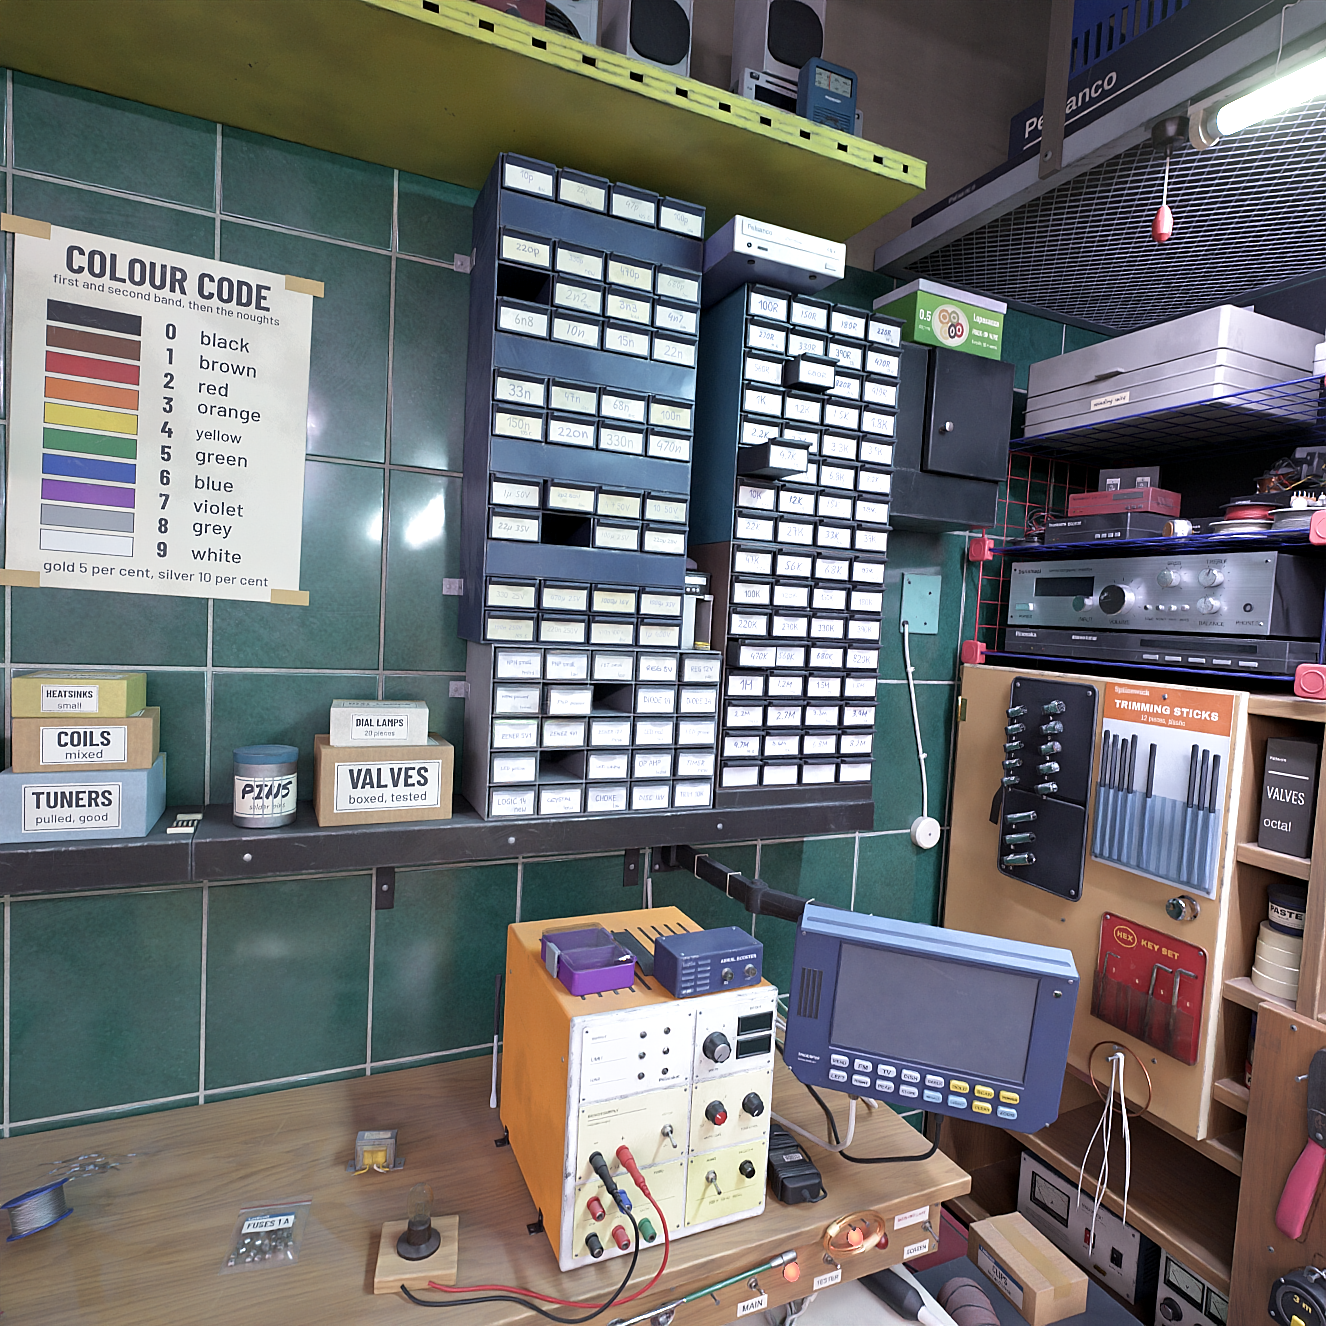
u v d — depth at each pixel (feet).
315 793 3.327
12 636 3.072
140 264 3.137
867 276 4.492
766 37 3.505
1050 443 4.637
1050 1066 2.750
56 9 2.619
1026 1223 4.008
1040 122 4.020
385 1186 3.025
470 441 3.545
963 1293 3.498
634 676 3.561
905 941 2.795
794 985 2.932
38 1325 2.386
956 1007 2.798
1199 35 3.332
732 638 4.108
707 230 3.887
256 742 3.437
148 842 2.828
